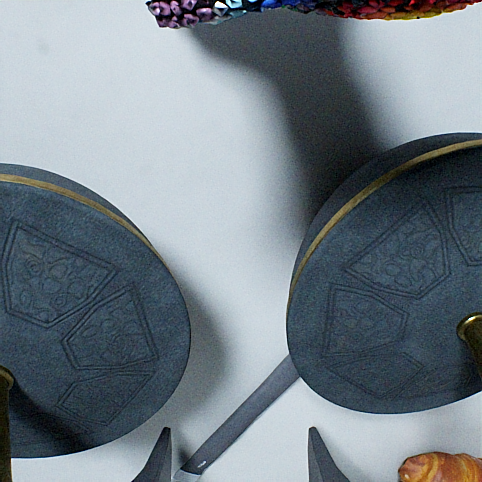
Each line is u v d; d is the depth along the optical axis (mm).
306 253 155
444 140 148
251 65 170
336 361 172
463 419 302
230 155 186
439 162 138
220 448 265
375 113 186
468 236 148
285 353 244
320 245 148
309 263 150
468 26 173
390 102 185
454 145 142
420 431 300
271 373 246
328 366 174
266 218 203
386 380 178
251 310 226
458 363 175
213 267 211
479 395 291
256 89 175
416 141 156
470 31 174
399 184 140
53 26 153
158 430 261
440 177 141
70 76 162
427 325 160
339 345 167
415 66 179
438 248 149
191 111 175
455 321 160
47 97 164
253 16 162
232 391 253
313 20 165
